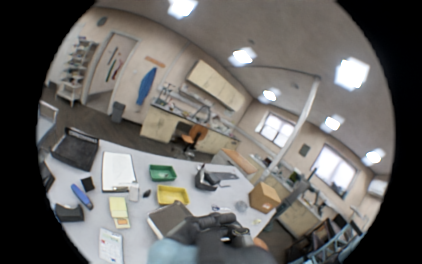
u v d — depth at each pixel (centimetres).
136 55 143.7
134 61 149.3
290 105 236.1
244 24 82.6
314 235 56.3
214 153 348.5
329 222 46.3
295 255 49.5
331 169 151.9
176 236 6.1
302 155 219.5
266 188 87.0
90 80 96.3
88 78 85.2
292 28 47.9
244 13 61.8
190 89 264.2
